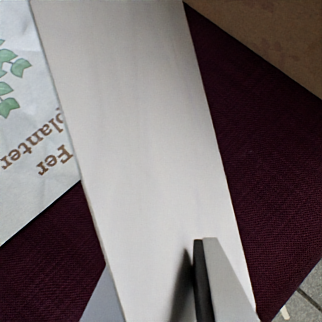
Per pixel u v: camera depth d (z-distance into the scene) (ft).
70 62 0.211
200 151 0.419
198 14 0.862
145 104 0.297
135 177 0.257
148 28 0.339
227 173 0.755
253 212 0.731
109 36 0.263
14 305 0.710
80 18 0.231
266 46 0.781
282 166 0.752
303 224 0.718
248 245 0.714
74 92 0.208
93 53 0.237
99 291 0.250
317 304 2.936
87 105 0.218
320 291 2.959
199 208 0.370
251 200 0.737
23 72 0.836
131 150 0.259
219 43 0.838
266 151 0.763
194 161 0.388
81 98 0.214
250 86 0.805
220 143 0.773
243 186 0.746
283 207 0.730
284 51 0.753
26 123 0.804
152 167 0.285
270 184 0.744
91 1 0.249
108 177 0.225
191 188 0.360
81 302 0.704
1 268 0.730
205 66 0.824
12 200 0.760
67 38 0.213
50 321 0.698
